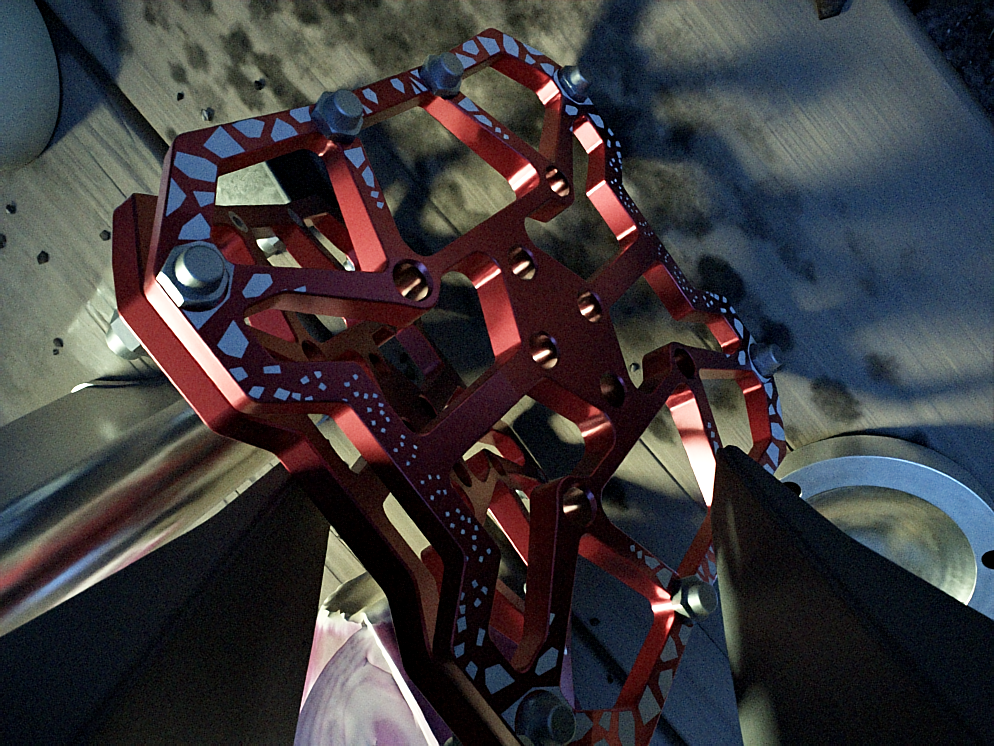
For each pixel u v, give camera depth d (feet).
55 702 0.186
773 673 0.288
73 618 0.219
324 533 0.360
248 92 0.559
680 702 0.641
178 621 0.221
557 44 0.476
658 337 0.526
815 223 0.465
